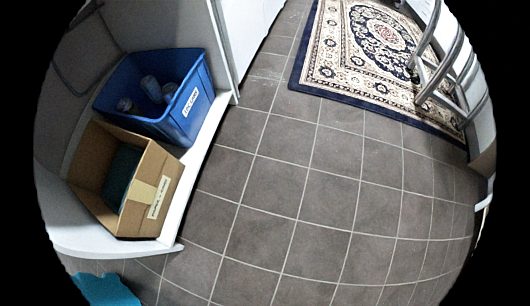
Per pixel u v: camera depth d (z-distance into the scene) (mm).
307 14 1076
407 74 818
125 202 325
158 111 661
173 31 451
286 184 630
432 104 732
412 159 632
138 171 356
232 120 742
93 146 475
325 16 1052
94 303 179
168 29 444
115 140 583
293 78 808
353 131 696
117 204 502
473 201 491
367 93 761
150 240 448
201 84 531
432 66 691
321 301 462
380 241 525
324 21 1019
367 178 619
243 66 680
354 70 821
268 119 735
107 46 475
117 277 468
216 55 524
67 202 270
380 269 482
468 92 557
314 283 492
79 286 173
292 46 916
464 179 557
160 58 551
